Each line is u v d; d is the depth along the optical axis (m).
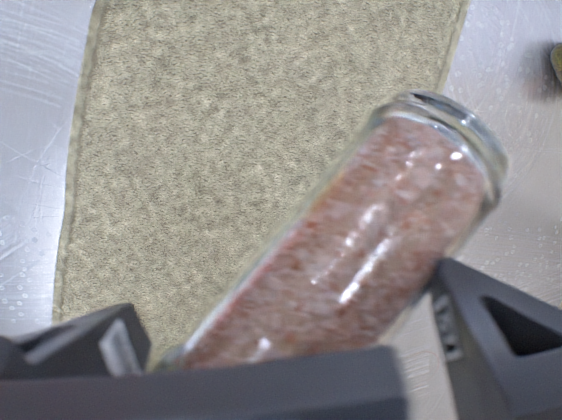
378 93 0.376
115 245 0.378
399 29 0.359
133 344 0.099
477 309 0.081
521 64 0.398
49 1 0.301
